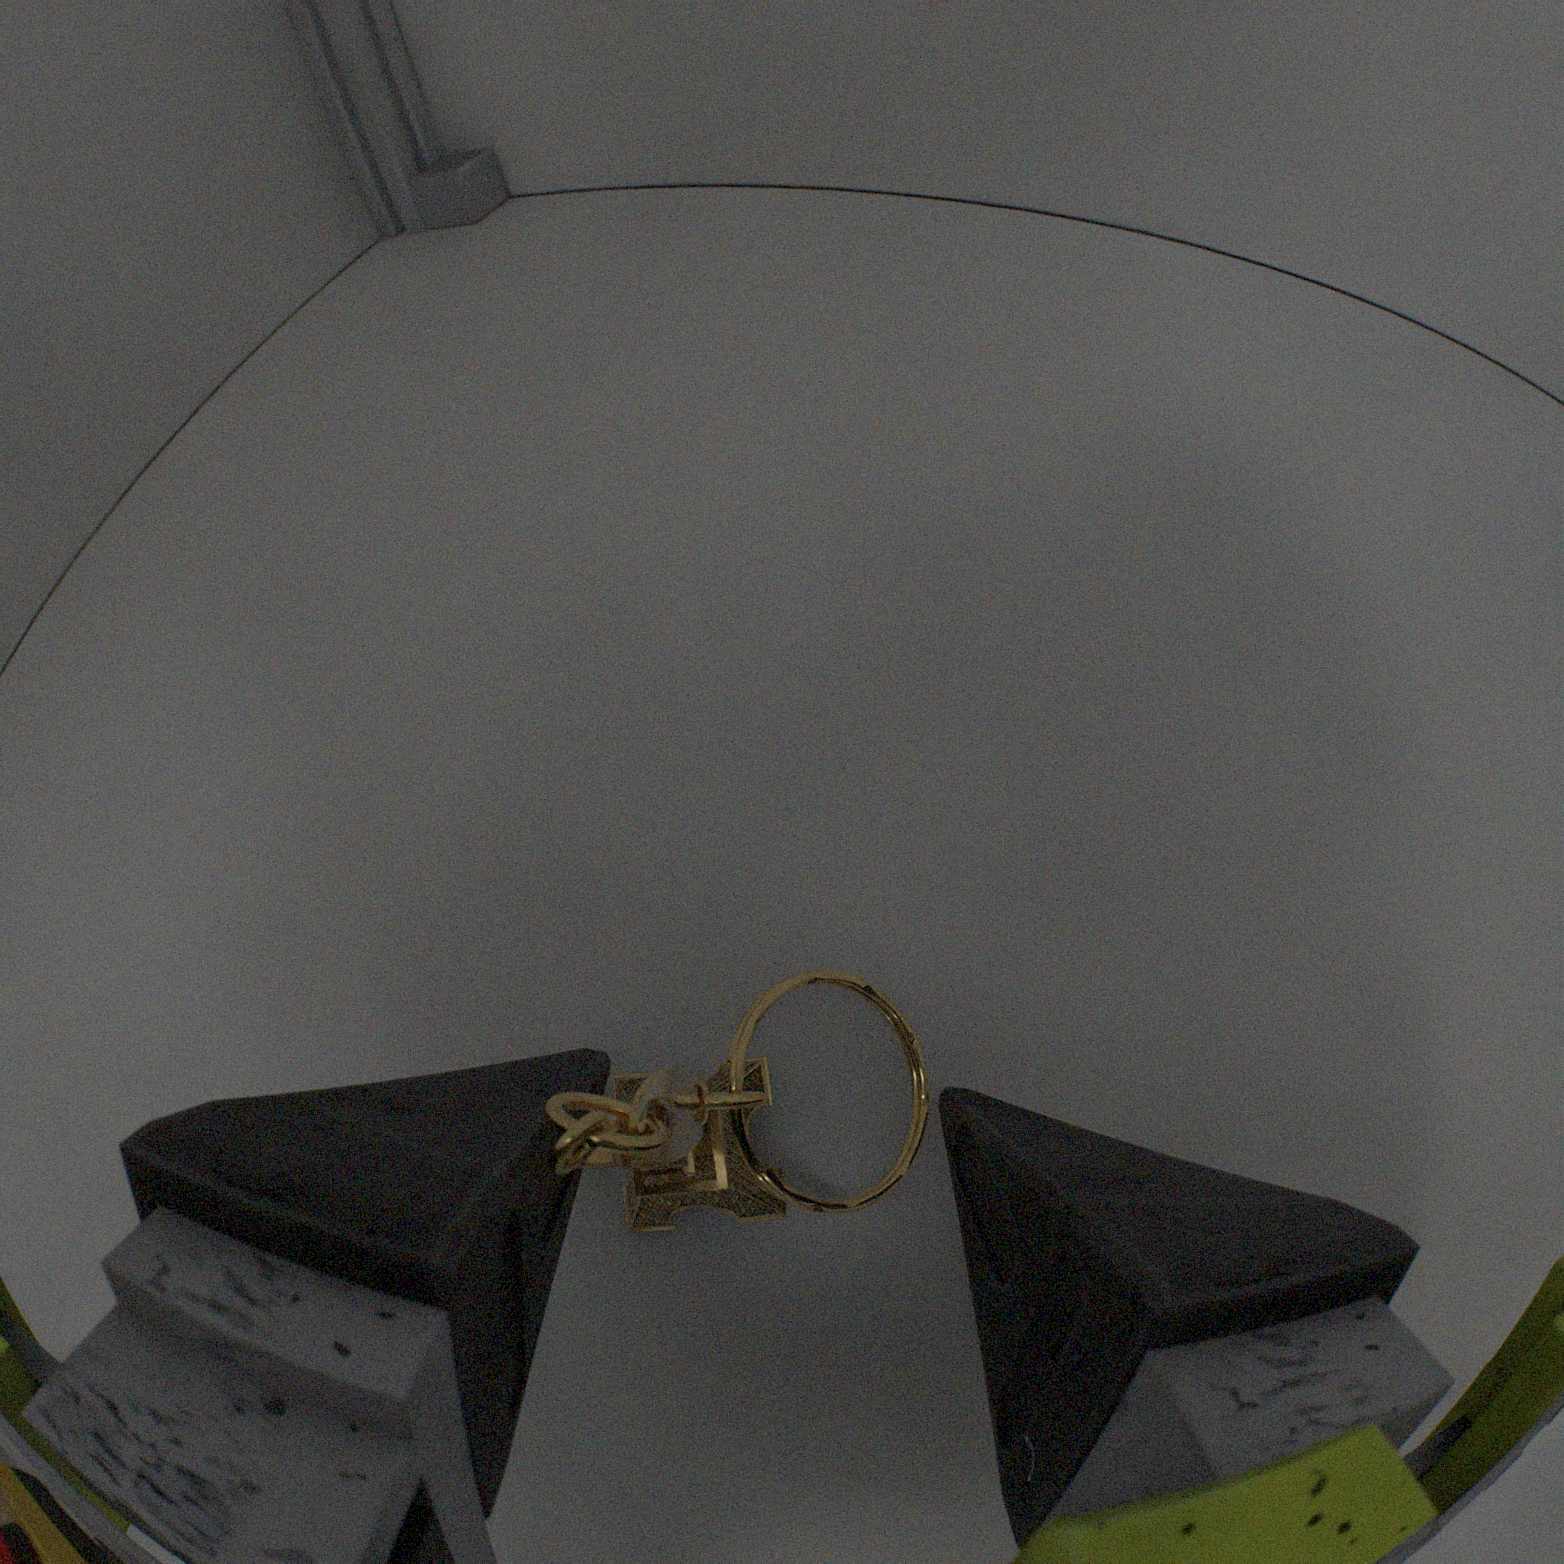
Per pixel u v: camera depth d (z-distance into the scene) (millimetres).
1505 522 140
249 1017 118
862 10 176
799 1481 77
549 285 226
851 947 115
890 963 113
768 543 155
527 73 222
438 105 241
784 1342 88
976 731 130
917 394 174
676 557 156
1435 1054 91
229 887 132
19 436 163
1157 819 118
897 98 202
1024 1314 57
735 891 121
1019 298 193
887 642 140
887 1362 85
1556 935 94
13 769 158
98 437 195
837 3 175
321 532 179
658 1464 80
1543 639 123
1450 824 109
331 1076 112
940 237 215
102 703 163
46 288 147
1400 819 111
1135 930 110
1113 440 161
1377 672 125
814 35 188
